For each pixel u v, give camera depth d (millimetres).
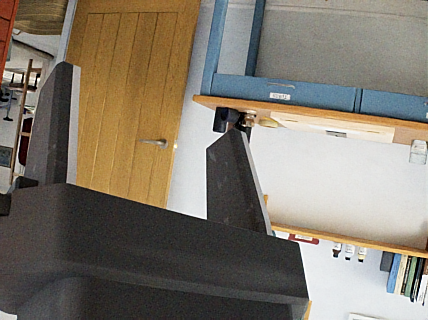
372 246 2031
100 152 2585
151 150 2457
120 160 2530
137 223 127
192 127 2559
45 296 115
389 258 2027
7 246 111
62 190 118
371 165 2211
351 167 2246
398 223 2150
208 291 133
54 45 4829
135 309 116
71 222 114
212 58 1870
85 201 120
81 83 2668
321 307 2261
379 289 2164
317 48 2332
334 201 2268
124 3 2584
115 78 2574
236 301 139
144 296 120
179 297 127
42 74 5494
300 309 161
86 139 2629
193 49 2580
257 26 2367
